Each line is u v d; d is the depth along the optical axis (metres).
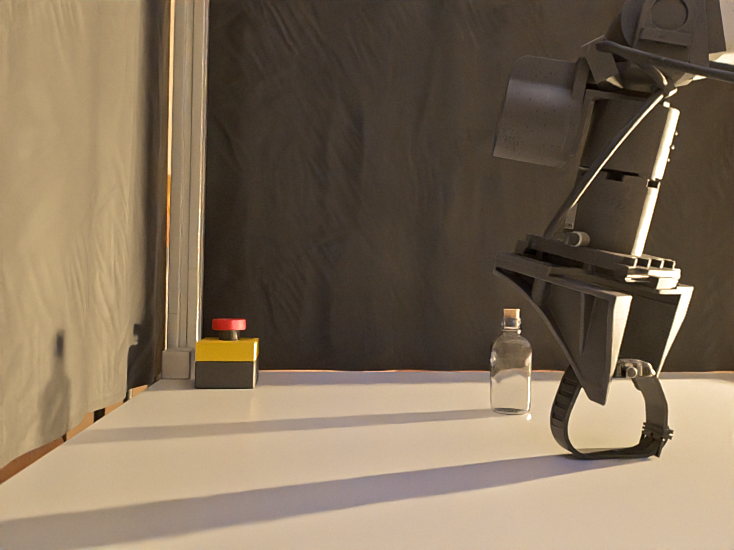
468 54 0.908
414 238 0.907
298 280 0.881
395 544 0.284
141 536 0.288
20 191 0.415
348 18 0.892
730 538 0.298
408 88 0.905
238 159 0.867
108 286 0.592
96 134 0.560
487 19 0.917
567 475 0.396
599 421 0.564
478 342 0.909
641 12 0.404
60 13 0.464
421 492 0.358
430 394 0.694
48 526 0.298
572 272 0.443
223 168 0.870
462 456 0.437
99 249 0.576
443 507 0.334
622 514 0.328
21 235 0.417
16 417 0.413
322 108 0.888
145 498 0.339
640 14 0.405
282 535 0.292
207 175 0.871
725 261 0.956
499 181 0.910
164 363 0.770
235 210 0.865
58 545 0.277
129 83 0.633
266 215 0.872
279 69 0.876
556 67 0.432
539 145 0.430
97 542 0.281
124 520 0.307
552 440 0.488
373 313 0.883
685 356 0.937
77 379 0.508
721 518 0.324
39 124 0.439
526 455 0.442
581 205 0.439
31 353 0.432
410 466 0.410
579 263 0.448
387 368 0.889
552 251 0.446
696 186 0.940
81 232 0.508
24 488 0.352
